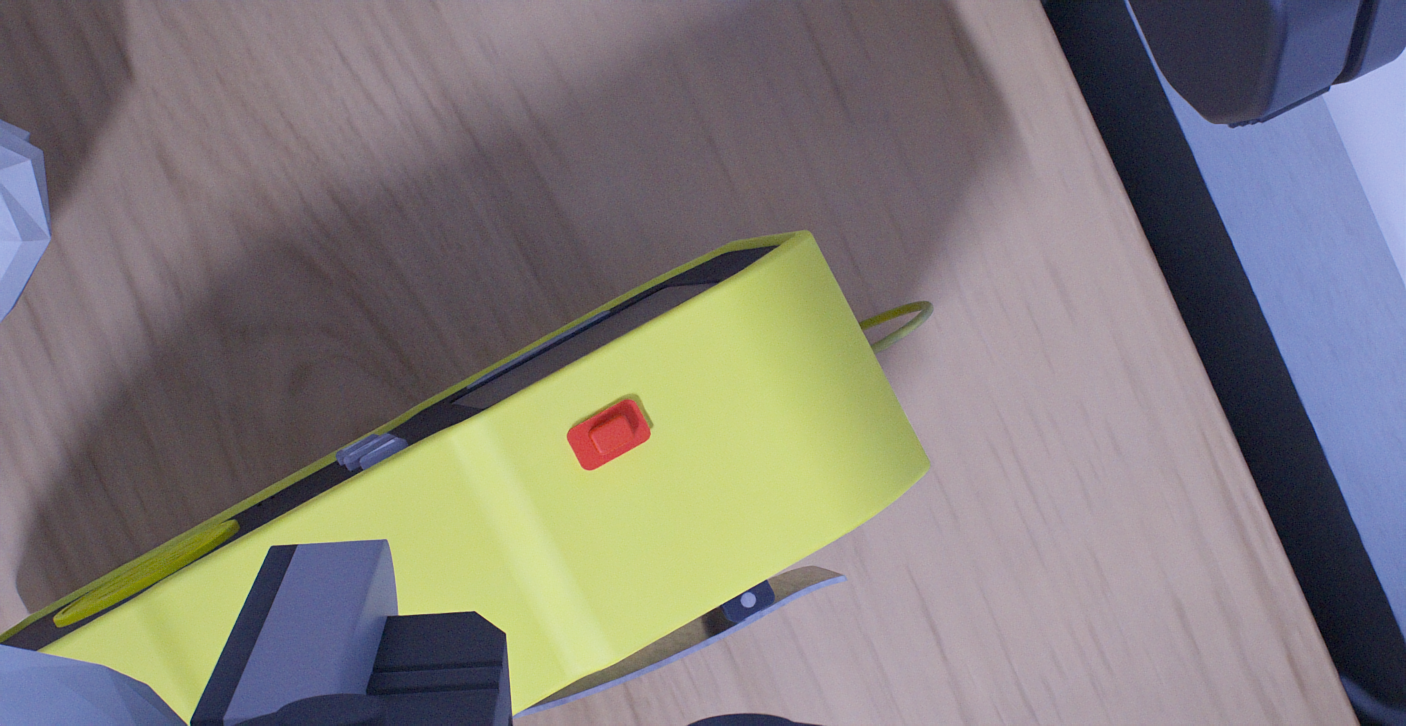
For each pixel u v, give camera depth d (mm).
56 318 447
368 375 456
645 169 464
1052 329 476
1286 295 498
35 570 446
